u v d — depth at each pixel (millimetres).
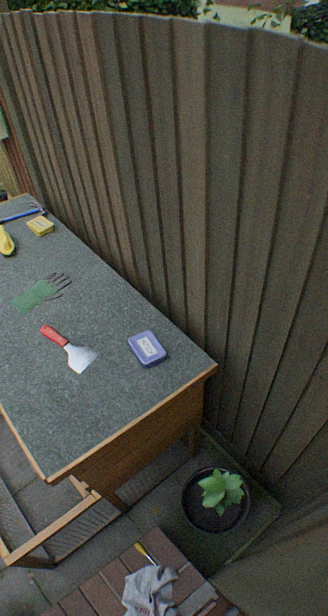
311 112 506
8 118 1660
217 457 1841
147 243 1239
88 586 1347
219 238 893
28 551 1163
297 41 439
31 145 1617
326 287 696
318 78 461
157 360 1060
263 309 922
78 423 933
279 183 634
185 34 588
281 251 749
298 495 1348
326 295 706
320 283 706
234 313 1045
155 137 861
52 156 1470
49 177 1666
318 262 683
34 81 1175
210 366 1081
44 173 1668
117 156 1061
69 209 1660
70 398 983
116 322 1182
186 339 1147
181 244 1043
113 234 1401
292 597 223
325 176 549
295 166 596
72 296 1254
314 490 1202
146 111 805
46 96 1178
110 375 1043
